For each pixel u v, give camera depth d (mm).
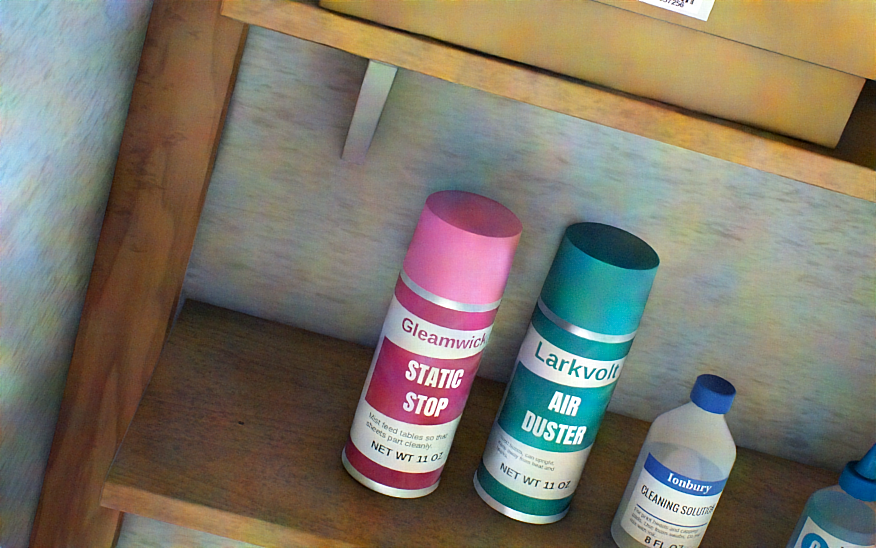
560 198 1096
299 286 1126
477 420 1086
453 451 1038
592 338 933
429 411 944
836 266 1112
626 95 805
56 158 842
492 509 987
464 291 912
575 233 941
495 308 934
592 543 985
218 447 961
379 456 958
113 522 1189
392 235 1110
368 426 960
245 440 977
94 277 1109
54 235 907
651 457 963
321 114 1075
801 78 806
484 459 996
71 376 1140
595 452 1093
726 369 1146
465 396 959
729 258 1111
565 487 982
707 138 808
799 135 819
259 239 1113
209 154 1071
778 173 815
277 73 1065
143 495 899
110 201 1086
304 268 1121
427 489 977
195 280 1126
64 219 926
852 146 843
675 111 805
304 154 1087
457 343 927
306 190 1097
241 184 1097
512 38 795
